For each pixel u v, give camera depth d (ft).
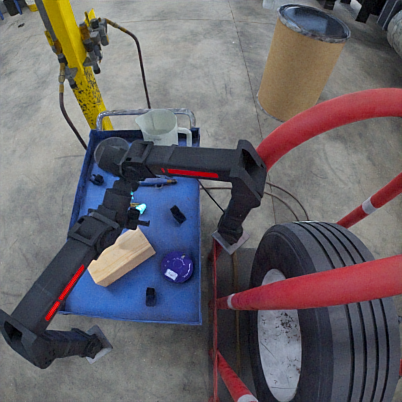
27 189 6.048
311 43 4.749
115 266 2.303
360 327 1.704
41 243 5.350
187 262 2.507
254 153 1.539
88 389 3.856
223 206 5.847
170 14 10.587
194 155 1.575
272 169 6.336
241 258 5.235
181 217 2.866
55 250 5.283
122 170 1.937
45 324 1.117
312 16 5.028
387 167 6.404
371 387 1.469
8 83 8.393
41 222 5.607
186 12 10.691
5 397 3.530
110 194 1.699
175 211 2.739
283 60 5.562
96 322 4.561
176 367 4.166
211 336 4.457
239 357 4.153
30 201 5.878
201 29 9.786
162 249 2.685
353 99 1.271
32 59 9.134
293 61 5.368
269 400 2.731
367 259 2.193
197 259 2.633
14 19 11.841
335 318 1.790
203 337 4.465
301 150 6.641
